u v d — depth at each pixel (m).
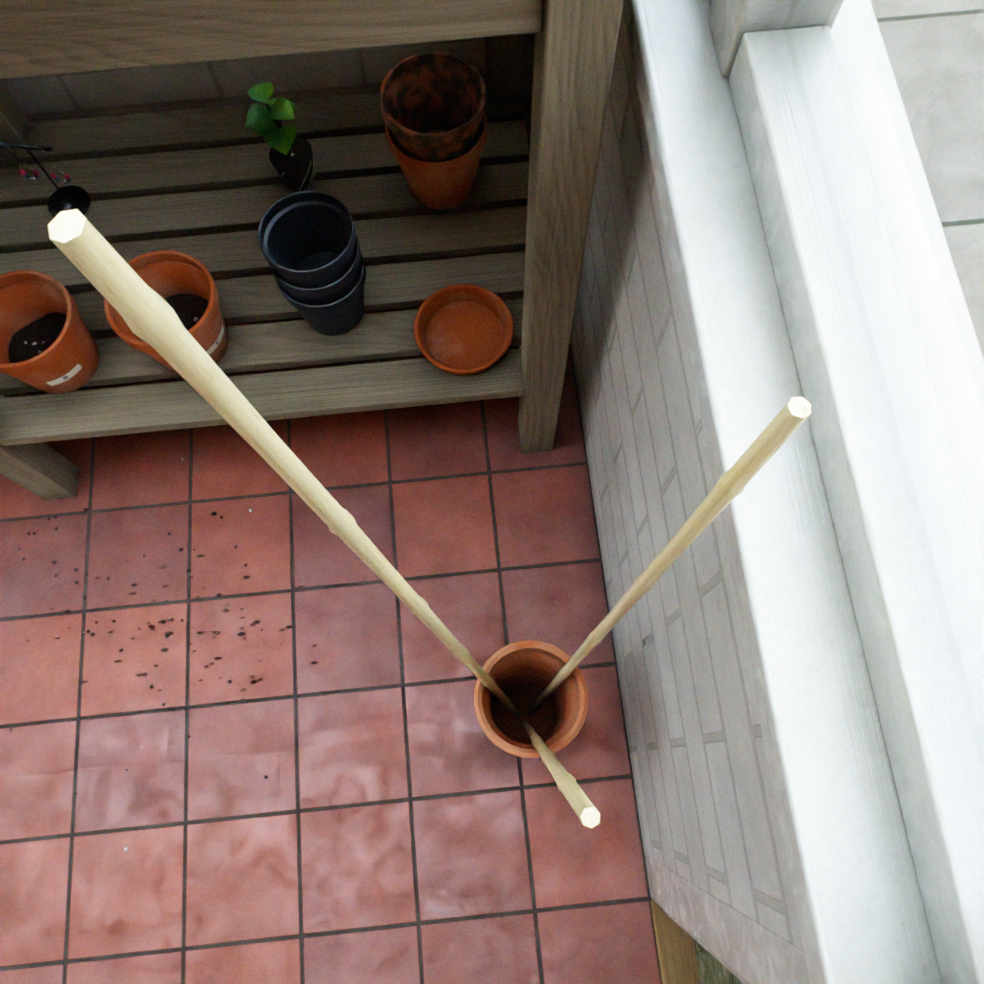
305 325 1.120
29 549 1.252
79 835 1.126
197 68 1.266
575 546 1.243
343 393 1.088
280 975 1.071
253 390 1.091
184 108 1.337
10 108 1.191
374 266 1.147
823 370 0.466
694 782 0.775
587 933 1.082
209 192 1.189
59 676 1.192
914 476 0.441
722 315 0.518
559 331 0.936
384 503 1.268
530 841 1.117
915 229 0.535
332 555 1.243
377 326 1.118
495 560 1.238
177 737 1.164
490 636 1.203
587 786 1.138
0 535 1.259
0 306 1.039
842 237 0.488
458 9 0.540
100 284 0.197
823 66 0.527
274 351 1.108
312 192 0.977
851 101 0.568
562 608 1.214
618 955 1.073
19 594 1.230
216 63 1.261
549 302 0.875
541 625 1.207
